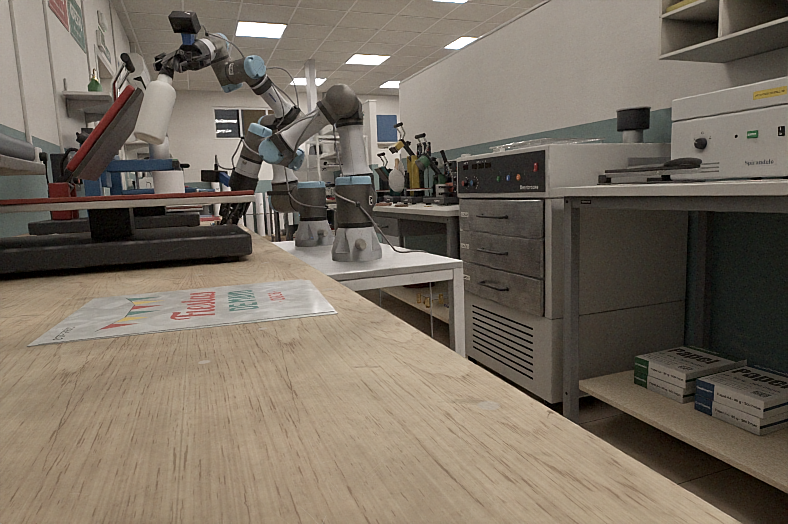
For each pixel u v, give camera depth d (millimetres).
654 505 190
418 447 239
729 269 2080
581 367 2092
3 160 725
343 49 7790
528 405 280
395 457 231
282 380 332
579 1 2735
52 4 2923
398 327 449
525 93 3238
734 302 2072
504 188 2220
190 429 267
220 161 10618
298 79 9654
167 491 212
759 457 1385
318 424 267
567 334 1907
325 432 258
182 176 2110
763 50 1846
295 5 5887
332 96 1283
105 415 289
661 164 1823
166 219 1932
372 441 247
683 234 2206
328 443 247
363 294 4701
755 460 1371
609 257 2081
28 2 2481
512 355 2292
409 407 283
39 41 2611
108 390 327
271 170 10988
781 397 1508
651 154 2099
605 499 195
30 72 2413
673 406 1716
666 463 1710
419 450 236
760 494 1524
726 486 1570
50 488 217
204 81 9566
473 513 189
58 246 831
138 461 237
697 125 1637
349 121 1378
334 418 273
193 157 10434
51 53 2767
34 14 2565
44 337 460
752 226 1979
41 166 903
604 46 2599
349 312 512
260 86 1543
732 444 1458
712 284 2155
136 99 1852
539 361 2110
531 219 2046
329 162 8017
